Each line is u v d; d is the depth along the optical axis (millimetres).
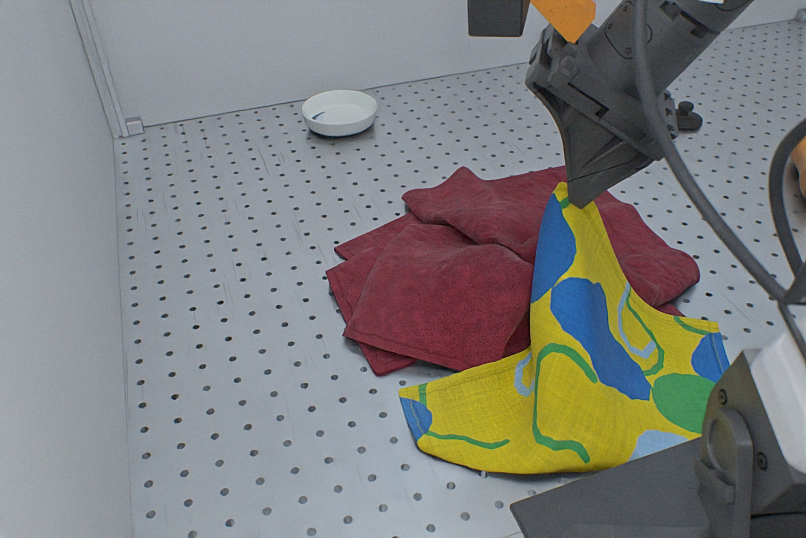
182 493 469
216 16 844
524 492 466
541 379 482
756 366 294
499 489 468
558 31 411
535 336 495
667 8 383
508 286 541
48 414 329
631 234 686
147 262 671
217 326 599
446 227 660
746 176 777
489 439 494
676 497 420
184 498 466
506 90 964
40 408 319
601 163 471
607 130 451
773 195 303
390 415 519
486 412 518
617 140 444
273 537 443
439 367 557
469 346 546
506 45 1010
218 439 504
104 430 438
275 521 452
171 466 487
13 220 348
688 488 425
